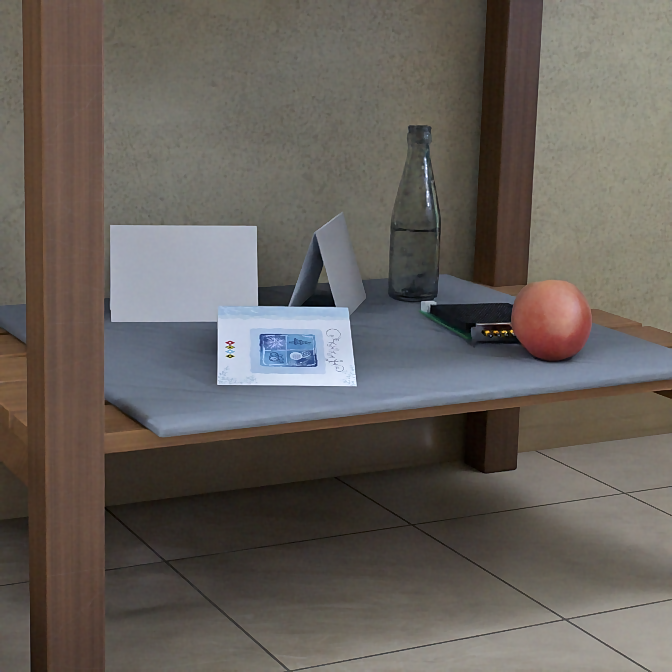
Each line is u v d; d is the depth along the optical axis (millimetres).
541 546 1802
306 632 1550
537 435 2158
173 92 1828
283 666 1473
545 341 1545
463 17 1980
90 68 1240
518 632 1565
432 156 2001
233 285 1708
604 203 2137
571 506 1940
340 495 1954
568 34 2056
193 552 1751
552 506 1938
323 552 1763
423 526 1855
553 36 2046
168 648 1504
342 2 1901
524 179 1987
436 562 1743
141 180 1833
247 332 1515
